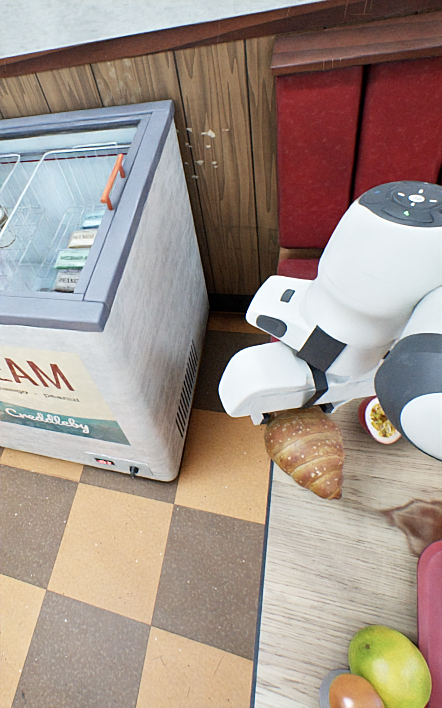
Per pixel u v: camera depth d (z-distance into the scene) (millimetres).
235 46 1027
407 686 456
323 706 505
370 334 418
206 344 1700
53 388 1076
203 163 1288
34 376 1054
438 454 325
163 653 1183
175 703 1118
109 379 956
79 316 817
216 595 1226
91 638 1248
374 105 935
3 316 879
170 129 1149
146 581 1293
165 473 1334
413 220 346
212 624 1191
